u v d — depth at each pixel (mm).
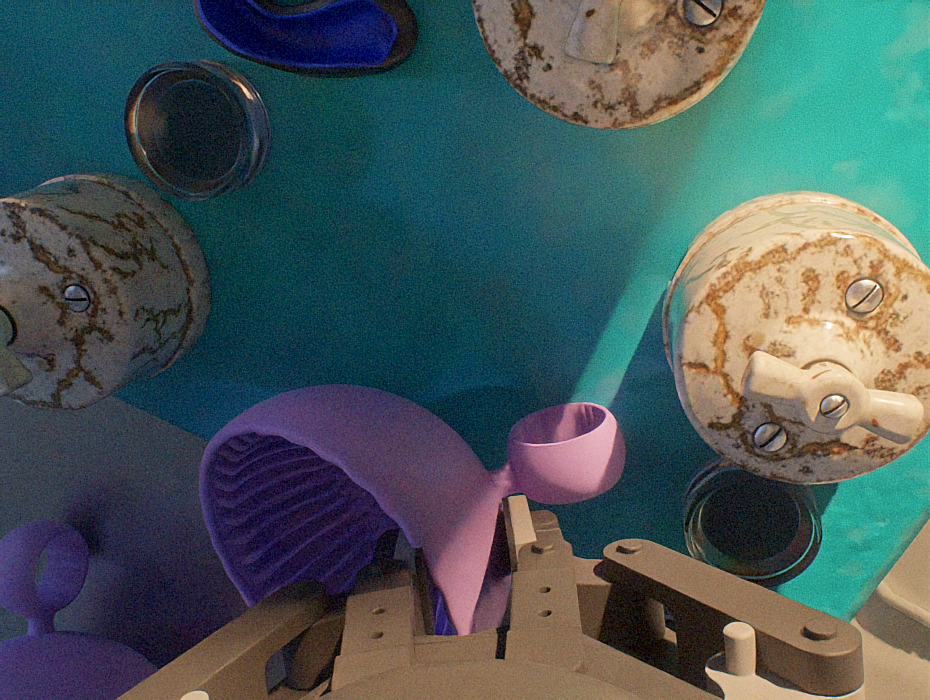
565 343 245
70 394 238
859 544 247
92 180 248
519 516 202
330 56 220
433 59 225
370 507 277
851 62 204
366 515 275
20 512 318
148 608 321
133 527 308
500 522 217
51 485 310
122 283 225
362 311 256
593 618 170
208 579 309
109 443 297
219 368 275
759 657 134
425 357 257
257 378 273
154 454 294
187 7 235
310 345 264
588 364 246
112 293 223
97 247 222
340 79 233
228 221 256
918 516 240
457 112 229
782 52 206
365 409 209
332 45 222
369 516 276
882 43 201
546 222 234
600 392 248
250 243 257
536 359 249
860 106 207
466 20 220
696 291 193
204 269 260
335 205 246
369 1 211
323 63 217
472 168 233
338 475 269
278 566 263
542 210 233
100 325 226
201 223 258
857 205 205
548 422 249
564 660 118
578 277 238
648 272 233
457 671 86
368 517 275
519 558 174
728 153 217
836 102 207
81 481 306
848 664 124
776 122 212
